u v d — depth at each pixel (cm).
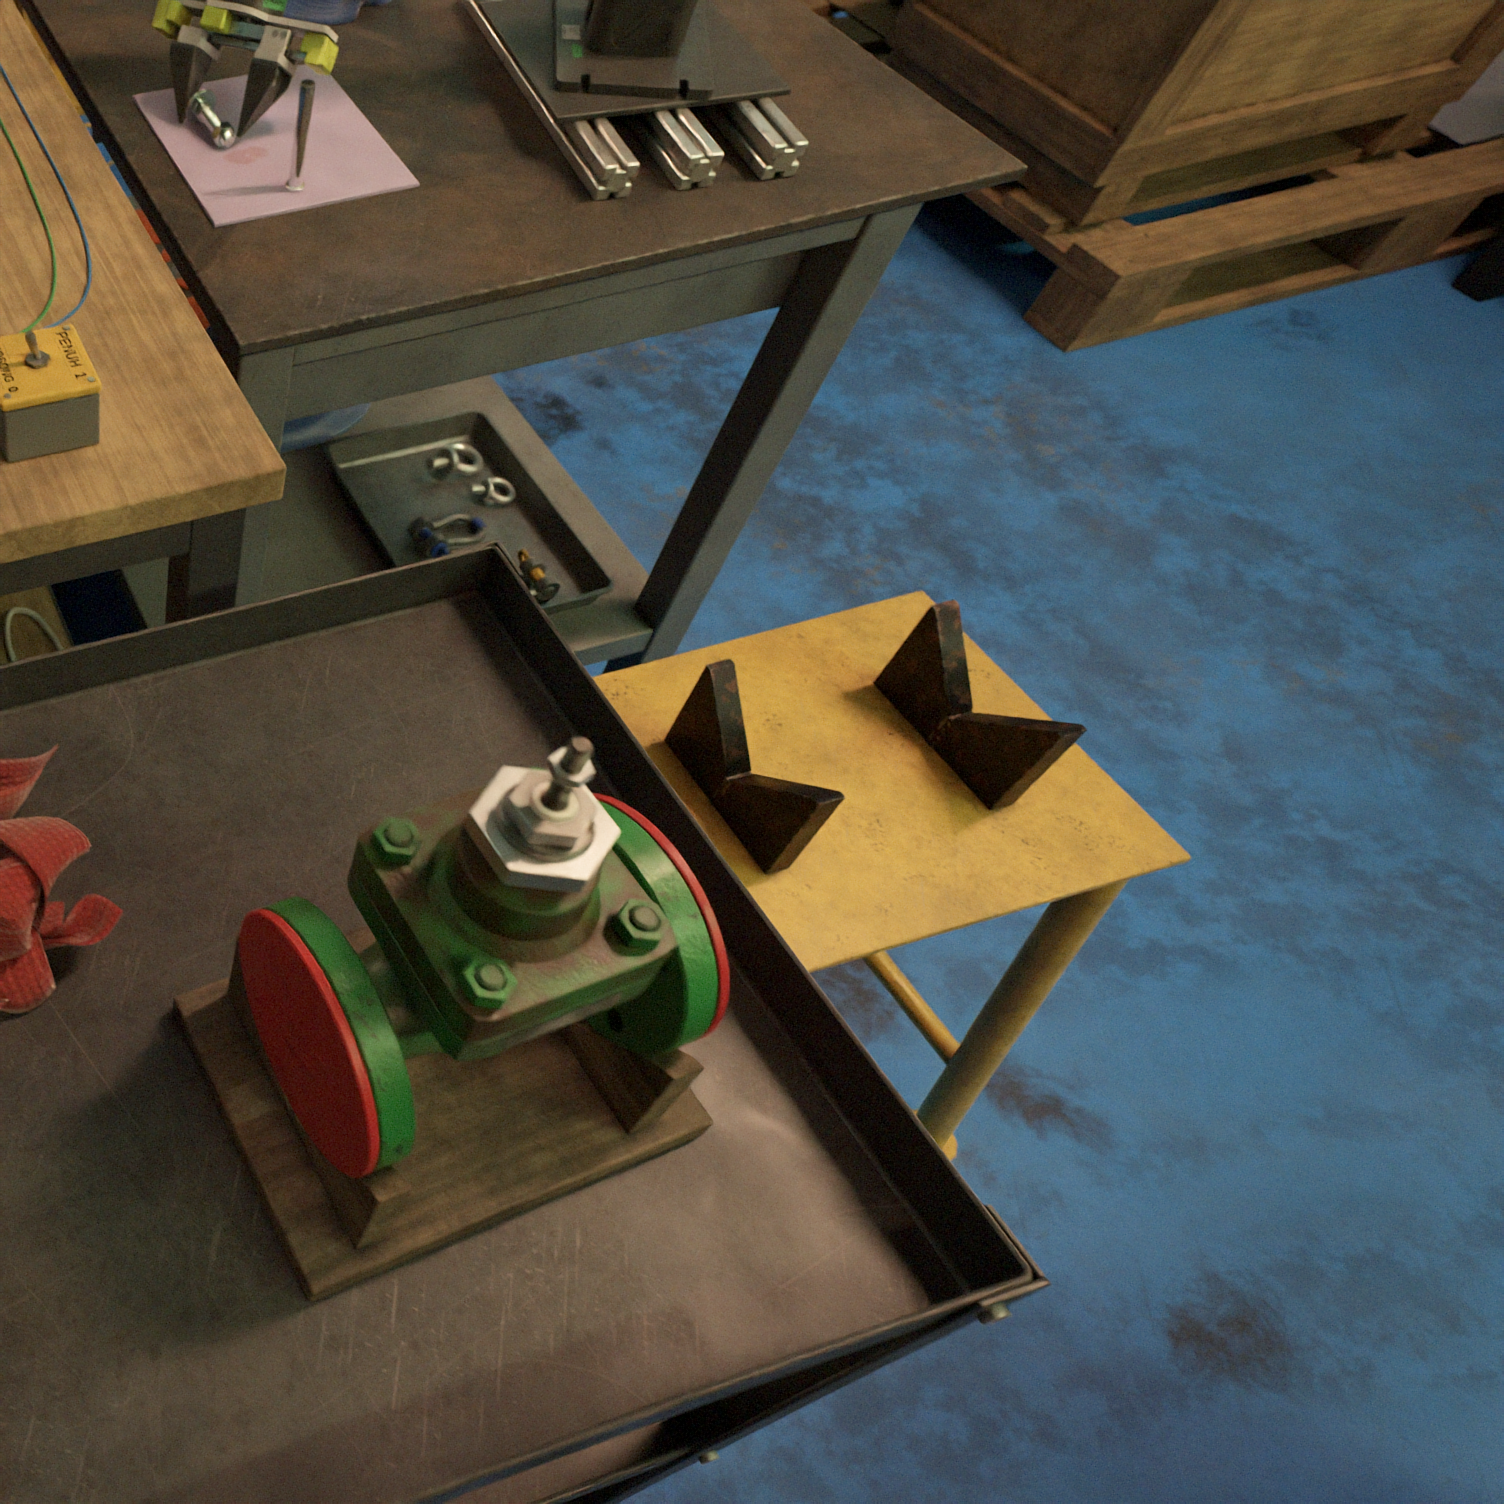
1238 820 172.1
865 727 115.8
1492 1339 136.5
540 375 226.4
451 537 171.8
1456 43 223.2
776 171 115.7
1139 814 110.5
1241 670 186.7
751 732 115.4
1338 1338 136.2
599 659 166.4
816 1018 65.4
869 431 216.9
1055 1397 132.4
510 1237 61.7
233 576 94.5
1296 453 212.6
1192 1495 127.9
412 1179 61.8
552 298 116.7
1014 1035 128.5
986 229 249.6
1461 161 233.3
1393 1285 139.2
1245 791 174.8
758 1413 80.8
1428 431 215.1
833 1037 64.6
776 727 115.8
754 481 146.5
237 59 129.8
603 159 113.1
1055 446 214.2
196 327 95.0
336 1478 56.0
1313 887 166.4
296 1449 56.6
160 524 86.6
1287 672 186.5
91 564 88.9
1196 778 176.0
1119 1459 129.5
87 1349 58.8
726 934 70.4
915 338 231.0
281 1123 63.3
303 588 169.5
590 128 116.0
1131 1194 144.1
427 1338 59.1
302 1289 60.3
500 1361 58.6
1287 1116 149.4
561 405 221.6
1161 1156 146.5
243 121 118.3
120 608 194.4
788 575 197.9
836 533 203.1
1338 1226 142.5
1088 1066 152.4
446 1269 60.9
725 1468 128.2
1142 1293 138.2
